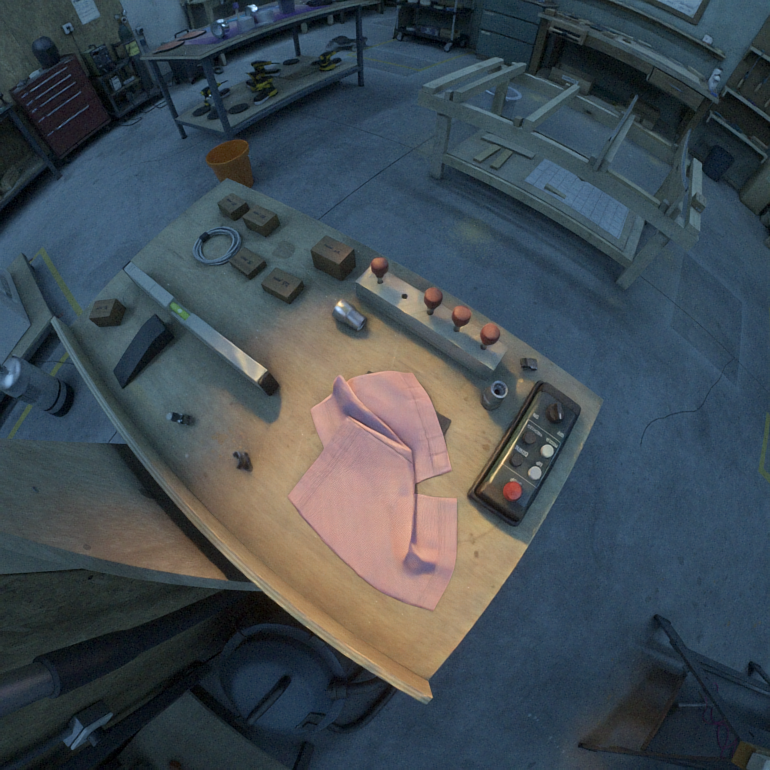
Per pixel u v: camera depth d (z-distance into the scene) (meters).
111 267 1.645
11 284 1.376
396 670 0.337
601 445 1.314
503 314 1.524
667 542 1.152
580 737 0.856
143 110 2.491
